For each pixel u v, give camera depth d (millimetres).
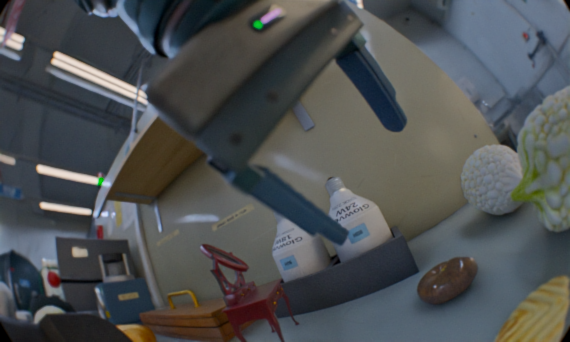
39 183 1437
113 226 929
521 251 57
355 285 191
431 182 304
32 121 839
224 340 172
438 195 293
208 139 61
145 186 583
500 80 1362
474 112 273
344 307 178
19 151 988
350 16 82
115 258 372
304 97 458
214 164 87
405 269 170
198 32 56
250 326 218
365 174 365
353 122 394
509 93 1300
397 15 2246
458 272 82
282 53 68
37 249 1407
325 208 388
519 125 906
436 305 89
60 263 326
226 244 479
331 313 176
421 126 328
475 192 144
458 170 280
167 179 612
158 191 650
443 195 288
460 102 291
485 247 105
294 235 262
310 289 213
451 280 82
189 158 571
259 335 177
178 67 52
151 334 181
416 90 341
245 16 59
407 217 313
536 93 737
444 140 302
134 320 286
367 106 386
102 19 932
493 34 1010
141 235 676
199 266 511
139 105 1528
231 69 60
